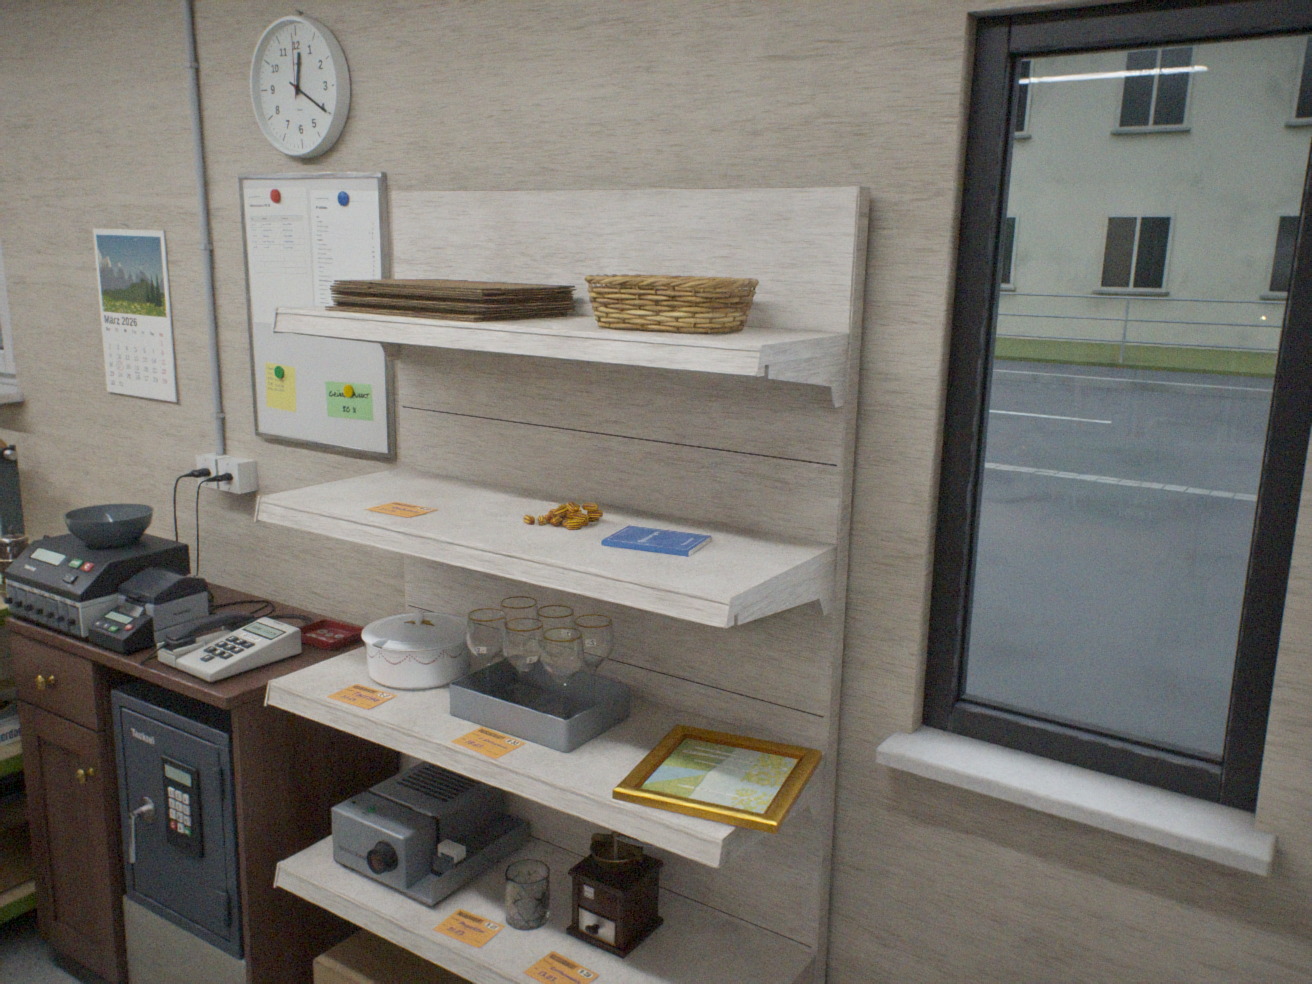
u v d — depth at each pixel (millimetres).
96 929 2607
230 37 2489
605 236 1946
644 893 1975
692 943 1978
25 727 2619
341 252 2396
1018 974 1822
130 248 2821
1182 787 1673
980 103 1667
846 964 2003
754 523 1876
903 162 1699
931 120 1666
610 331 1667
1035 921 1790
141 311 2840
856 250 1700
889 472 1796
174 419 2854
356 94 2308
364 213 2337
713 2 1829
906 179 1701
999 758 1776
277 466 2659
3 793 3260
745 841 1666
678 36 1875
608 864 1943
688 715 2005
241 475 2668
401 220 2209
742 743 1863
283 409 2592
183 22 2533
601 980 1876
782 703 1906
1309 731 1526
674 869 2102
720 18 1827
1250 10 1464
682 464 1937
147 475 2963
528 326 1729
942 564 1821
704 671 1986
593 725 1895
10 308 3190
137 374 2894
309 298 2477
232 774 2239
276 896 2327
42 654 2520
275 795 2286
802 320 1764
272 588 2750
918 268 1714
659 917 2031
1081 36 1577
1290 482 1527
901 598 1822
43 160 2972
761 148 1825
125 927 2563
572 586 1659
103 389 3006
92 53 2774
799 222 1739
